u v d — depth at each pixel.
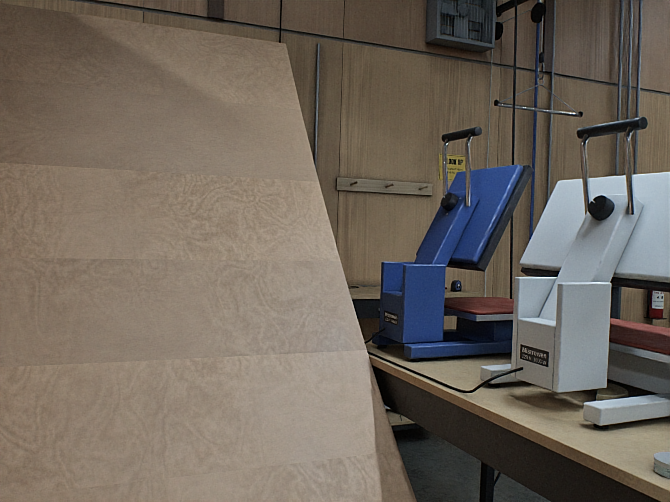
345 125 3.990
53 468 1.500
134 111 2.350
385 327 2.094
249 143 2.456
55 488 1.471
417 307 1.998
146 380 1.730
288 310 2.040
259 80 2.685
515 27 2.610
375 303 3.504
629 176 1.485
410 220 4.199
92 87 2.349
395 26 4.104
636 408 1.336
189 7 3.585
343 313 2.105
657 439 1.256
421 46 4.185
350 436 1.809
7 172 2.013
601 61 4.807
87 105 2.290
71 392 1.640
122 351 1.764
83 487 1.493
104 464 1.544
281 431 1.753
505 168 2.076
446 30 4.249
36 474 1.479
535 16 3.943
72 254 1.912
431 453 3.549
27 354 1.670
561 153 4.682
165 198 2.162
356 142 4.024
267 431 1.740
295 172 2.449
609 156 4.871
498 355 2.094
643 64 4.982
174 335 1.850
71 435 1.566
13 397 1.583
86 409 1.622
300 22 3.849
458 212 2.077
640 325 1.762
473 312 1.977
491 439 1.462
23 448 1.509
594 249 1.518
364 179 4.036
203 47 2.679
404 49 4.149
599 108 4.814
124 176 2.161
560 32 4.641
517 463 1.375
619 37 4.872
